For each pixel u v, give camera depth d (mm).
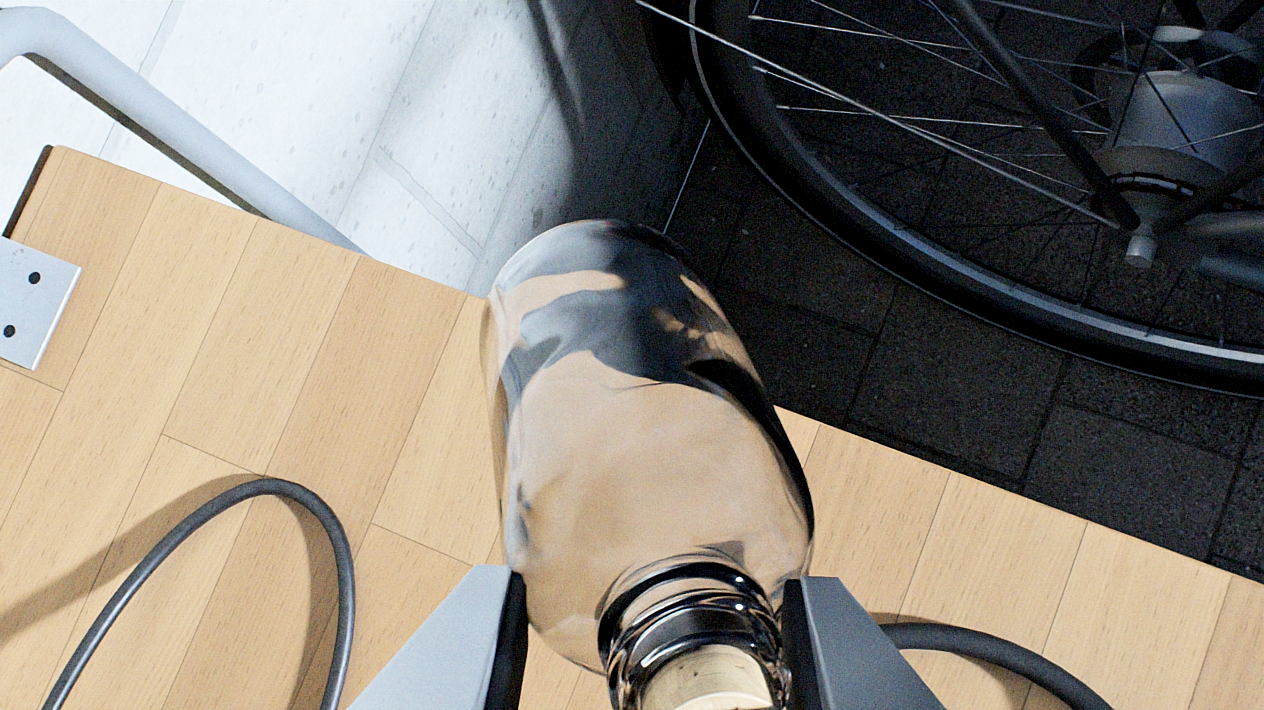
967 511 422
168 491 477
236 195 651
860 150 1334
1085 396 1241
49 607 476
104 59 508
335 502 464
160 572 470
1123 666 404
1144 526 1206
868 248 1202
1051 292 1230
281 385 477
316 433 470
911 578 421
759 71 1033
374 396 469
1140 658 403
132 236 502
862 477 431
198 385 483
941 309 1283
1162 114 885
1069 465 1230
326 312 480
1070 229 1276
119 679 465
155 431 483
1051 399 1247
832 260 1314
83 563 477
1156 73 894
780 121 1094
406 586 452
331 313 479
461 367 465
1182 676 400
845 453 434
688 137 1320
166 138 564
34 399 495
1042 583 413
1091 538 413
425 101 796
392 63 746
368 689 140
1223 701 397
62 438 489
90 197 509
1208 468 1206
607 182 1144
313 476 467
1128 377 1237
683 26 980
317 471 467
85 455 486
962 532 421
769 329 1312
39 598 477
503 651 153
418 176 820
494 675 149
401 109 773
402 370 469
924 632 409
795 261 1322
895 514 426
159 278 496
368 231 785
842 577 425
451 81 818
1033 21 1328
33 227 511
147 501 477
